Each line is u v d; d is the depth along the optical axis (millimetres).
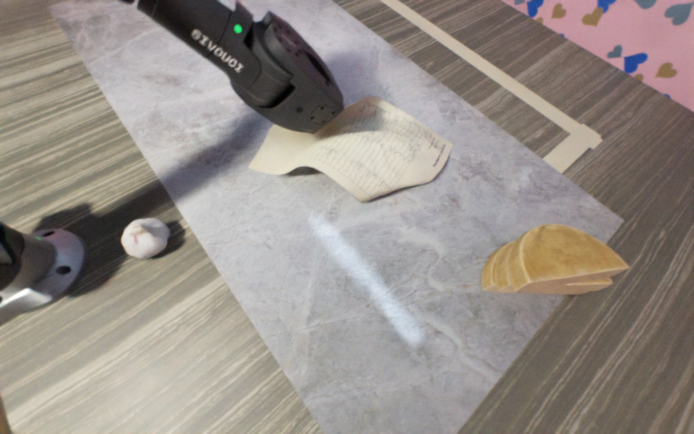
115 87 489
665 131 539
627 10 565
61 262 331
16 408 282
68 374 298
